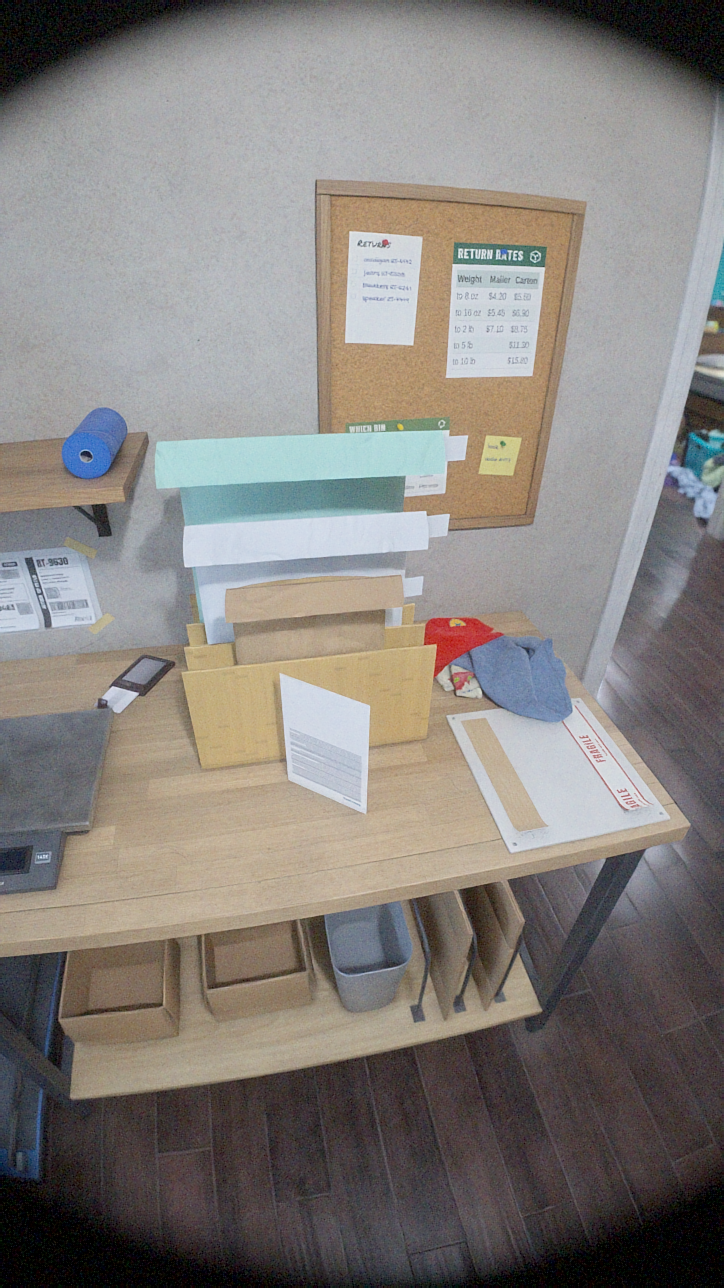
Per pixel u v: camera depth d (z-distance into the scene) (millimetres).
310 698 774
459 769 926
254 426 1000
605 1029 1366
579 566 1326
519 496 1178
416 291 918
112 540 1060
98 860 767
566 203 874
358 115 764
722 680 2591
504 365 1018
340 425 1021
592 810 854
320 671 849
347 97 747
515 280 937
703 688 2540
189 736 974
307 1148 1146
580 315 1001
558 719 1010
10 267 779
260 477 681
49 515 1007
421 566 1236
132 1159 1096
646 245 948
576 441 1144
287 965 1343
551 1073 1282
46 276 799
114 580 1106
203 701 835
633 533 1285
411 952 1131
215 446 648
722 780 2079
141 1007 1239
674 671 2643
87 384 901
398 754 951
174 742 961
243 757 915
